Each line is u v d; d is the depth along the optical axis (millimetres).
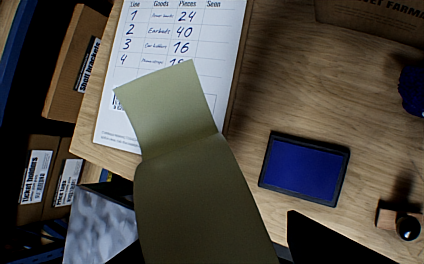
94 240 568
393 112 334
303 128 374
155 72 68
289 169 366
